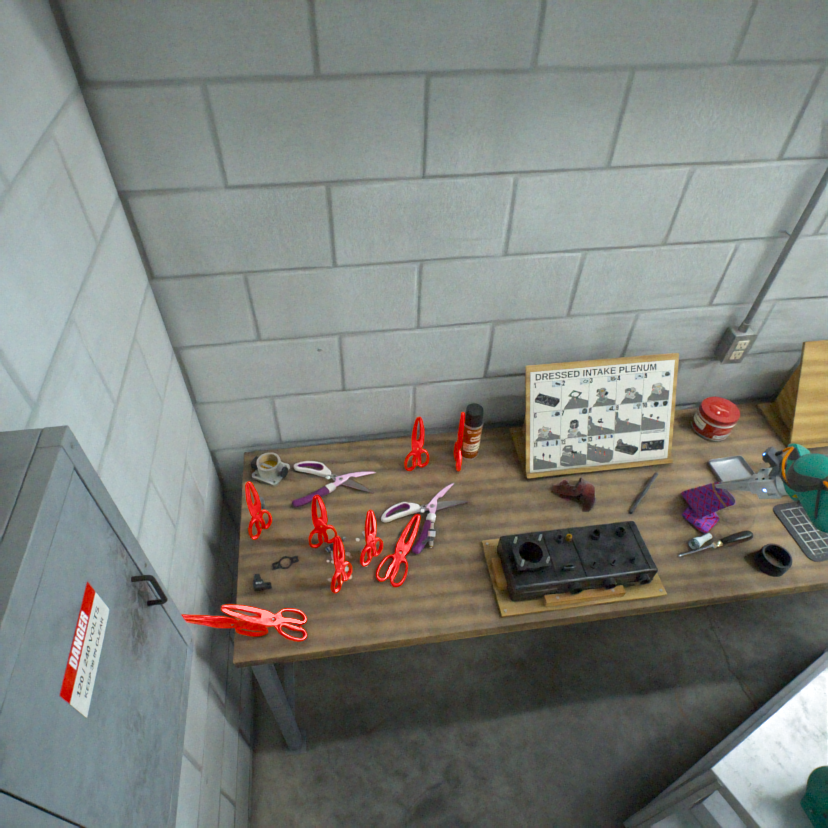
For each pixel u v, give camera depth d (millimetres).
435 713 2096
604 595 1435
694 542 1548
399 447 1792
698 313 1649
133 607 774
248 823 1824
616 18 1081
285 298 1422
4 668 482
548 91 1158
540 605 1438
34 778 511
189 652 1003
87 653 631
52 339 843
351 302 1458
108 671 680
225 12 992
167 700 872
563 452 1706
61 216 912
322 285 1410
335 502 1651
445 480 1709
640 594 1461
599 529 1490
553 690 2154
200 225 1259
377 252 1366
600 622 2332
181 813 1206
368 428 1806
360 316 1493
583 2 1055
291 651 1366
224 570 1822
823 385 1753
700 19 1102
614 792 1937
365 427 1801
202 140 1135
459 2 1029
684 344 1732
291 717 1821
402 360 1621
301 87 1092
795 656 2250
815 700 1451
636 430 1716
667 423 1722
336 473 1721
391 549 1552
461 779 1957
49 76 918
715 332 1714
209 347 1499
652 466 1754
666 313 1632
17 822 480
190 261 1317
